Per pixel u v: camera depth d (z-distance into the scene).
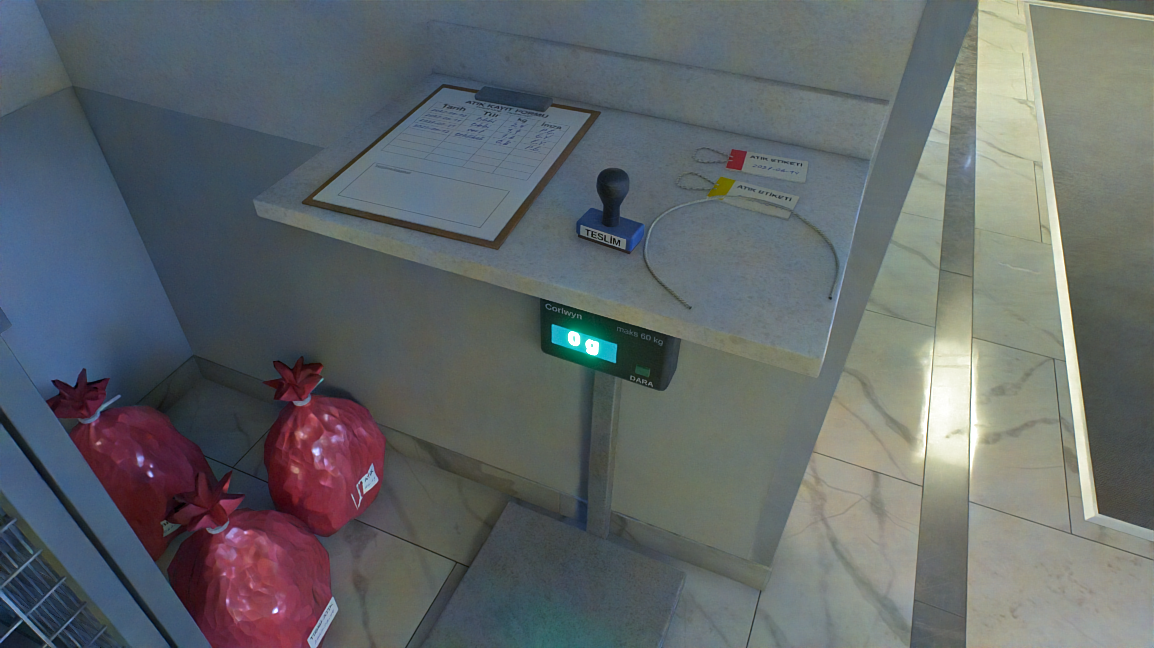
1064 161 2.853
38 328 1.474
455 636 1.357
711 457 1.319
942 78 0.792
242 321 1.682
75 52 1.344
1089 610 1.476
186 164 1.412
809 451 1.212
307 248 1.420
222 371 1.859
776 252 0.724
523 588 1.430
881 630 1.440
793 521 1.623
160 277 1.710
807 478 1.711
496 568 1.461
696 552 1.508
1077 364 2.002
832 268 0.706
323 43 1.102
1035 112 3.184
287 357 1.700
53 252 1.460
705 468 1.344
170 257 1.639
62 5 1.281
